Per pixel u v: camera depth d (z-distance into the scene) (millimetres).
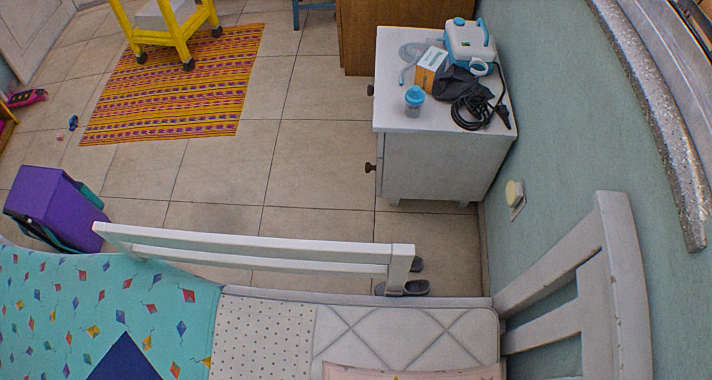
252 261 779
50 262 818
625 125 465
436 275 1249
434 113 932
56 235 1034
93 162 1492
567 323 524
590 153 578
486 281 1180
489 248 1184
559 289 668
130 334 745
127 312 768
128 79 1744
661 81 397
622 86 465
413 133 925
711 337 249
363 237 1317
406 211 1362
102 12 2163
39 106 1721
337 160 1465
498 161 1027
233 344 752
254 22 1905
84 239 1145
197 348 741
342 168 1448
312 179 1427
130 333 747
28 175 1000
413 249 663
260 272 1259
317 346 759
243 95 1636
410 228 1330
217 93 1649
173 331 756
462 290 1222
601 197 436
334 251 665
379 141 984
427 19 1367
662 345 335
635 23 447
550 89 739
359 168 1447
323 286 1237
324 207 1372
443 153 1012
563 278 563
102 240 1259
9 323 719
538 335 629
